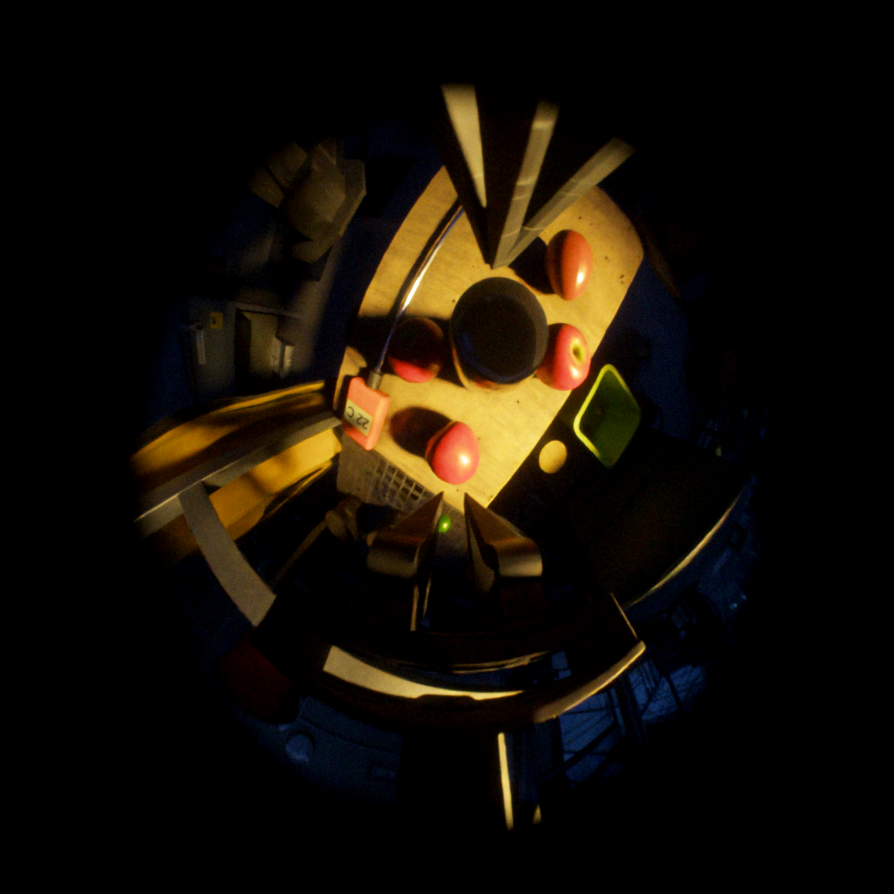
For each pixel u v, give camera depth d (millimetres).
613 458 319
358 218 448
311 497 1585
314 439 417
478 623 1797
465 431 175
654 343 468
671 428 614
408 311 170
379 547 52
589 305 124
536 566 51
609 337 576
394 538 58
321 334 825
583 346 109
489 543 64
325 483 1402
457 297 156
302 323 789
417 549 54
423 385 208
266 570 939
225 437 119
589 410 405
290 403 269
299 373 969
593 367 355
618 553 251
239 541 166
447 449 166
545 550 439
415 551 53
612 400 323
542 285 131
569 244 70
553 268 96
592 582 450
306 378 980
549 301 138
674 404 545
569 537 698
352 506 428
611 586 225
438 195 89
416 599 54
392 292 160
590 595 382
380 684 77
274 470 265
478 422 216
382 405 200
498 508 826
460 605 1940
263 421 200
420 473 261
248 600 52
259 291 455
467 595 652
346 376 216
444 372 197
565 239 69
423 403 217
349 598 1557
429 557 88
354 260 596
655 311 381
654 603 166
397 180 320
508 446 222
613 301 110
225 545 58
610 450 336
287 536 1502
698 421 477
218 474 80
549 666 1866
